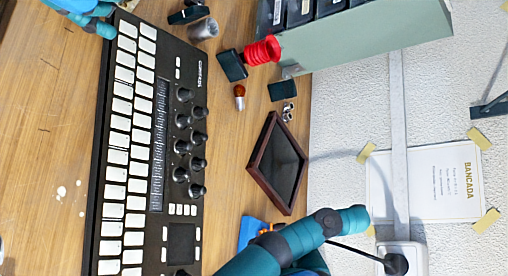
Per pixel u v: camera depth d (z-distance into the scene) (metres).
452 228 0.694
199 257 0.568
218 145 0.667
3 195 0.393
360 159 0.839
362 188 0.819
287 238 0.212
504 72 0.725
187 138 0.582
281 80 0.795
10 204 0.397
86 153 0.474
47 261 0.418
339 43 0.773
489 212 0.663
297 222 0.220
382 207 0.778
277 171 0.776
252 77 0.777
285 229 0.216
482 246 0.655
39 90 0.439
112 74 0.494
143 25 0.544
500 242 0.640
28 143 0.421
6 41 0.415
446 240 0.693
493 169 0.685
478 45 0.772
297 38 0.771
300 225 0.218
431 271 0.690
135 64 0.525
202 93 0.622
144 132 0.520
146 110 0.527
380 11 0.677
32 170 0.420
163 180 0.537
